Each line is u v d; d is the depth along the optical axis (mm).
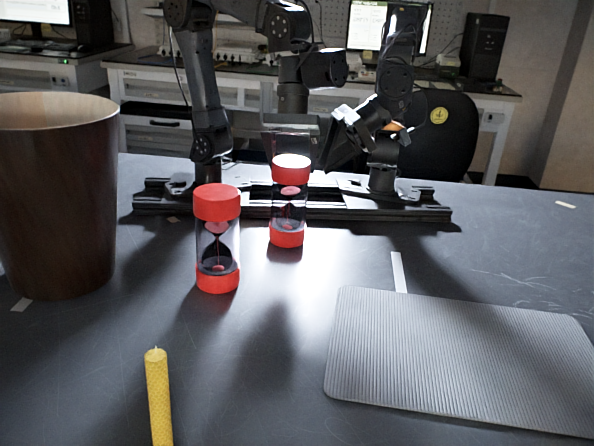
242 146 3637
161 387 490
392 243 1023
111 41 3425
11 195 662
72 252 737
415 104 2134
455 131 2207
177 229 1012
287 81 873
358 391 635
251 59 3063
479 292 876
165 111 2820
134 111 2830
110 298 784
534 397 648
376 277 898
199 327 735
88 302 771
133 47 3541
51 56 2813
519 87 3537
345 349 707
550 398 648
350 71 3080
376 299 826
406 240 1040
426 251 1002
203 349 692
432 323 777
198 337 714
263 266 905
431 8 3117
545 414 622
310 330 747
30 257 719
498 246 1044
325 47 3394
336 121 932
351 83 2754
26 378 622
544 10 3310
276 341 718
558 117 3390
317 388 641
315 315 782
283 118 877
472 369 688
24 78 2901
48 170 656
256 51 3164
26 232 696
